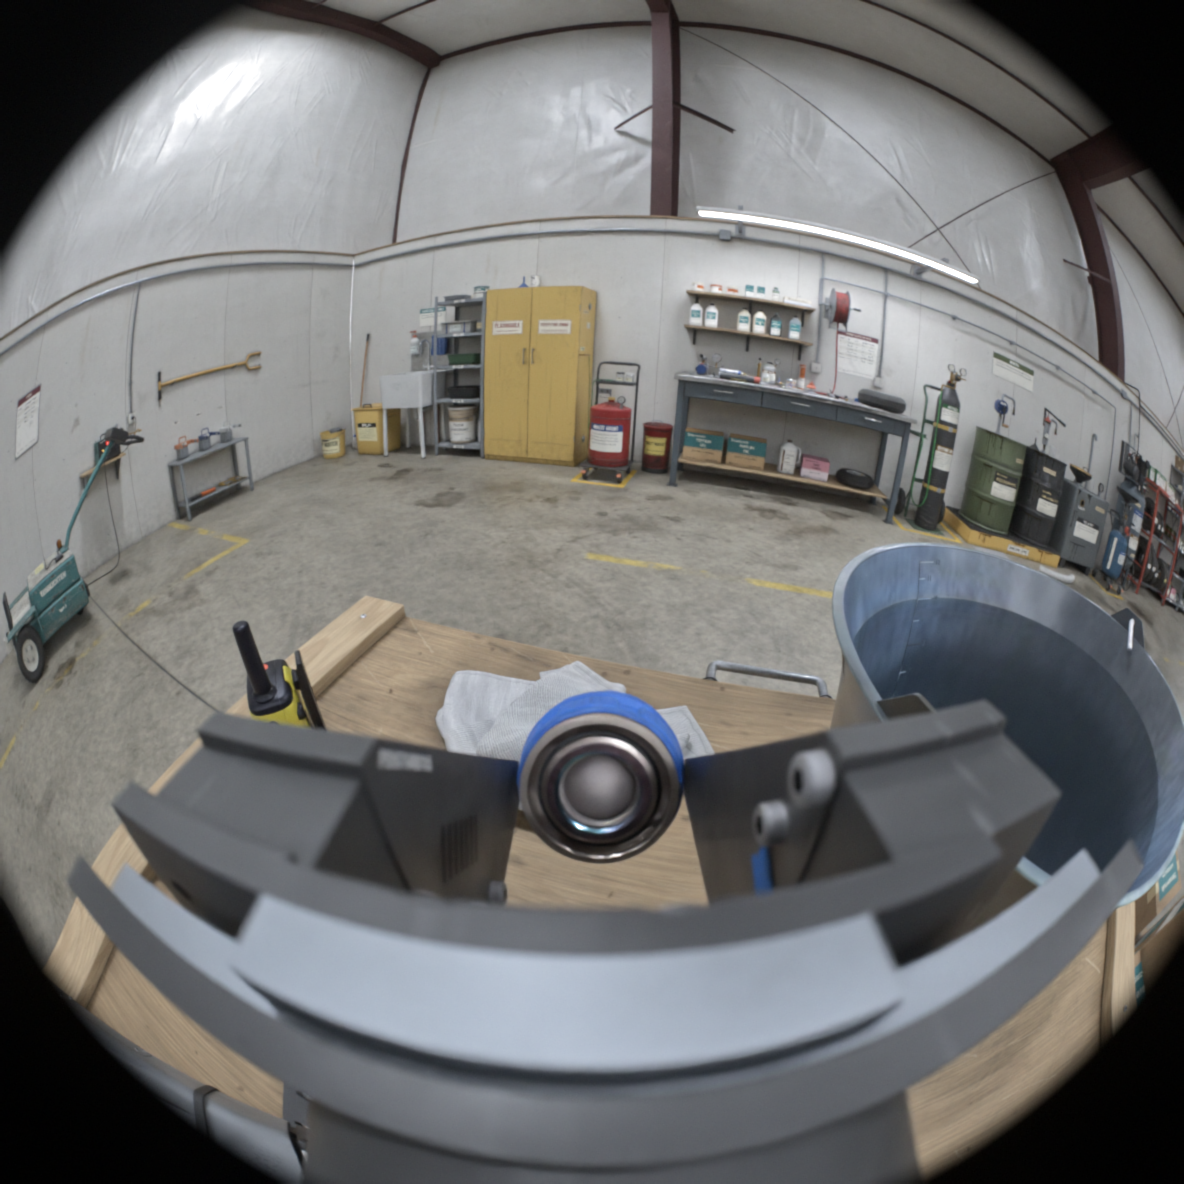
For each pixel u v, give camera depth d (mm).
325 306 4140
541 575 2379
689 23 2298
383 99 3040
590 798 106
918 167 2819
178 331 2380
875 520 3601
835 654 1868
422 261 4142
